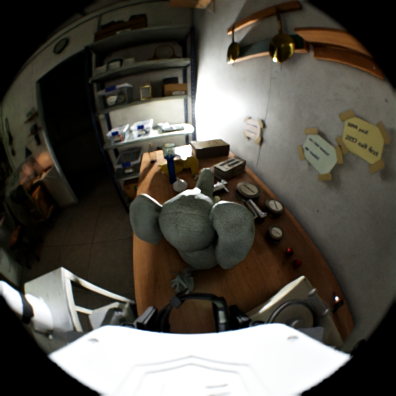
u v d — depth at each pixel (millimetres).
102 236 1269
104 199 1736
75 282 310
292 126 326
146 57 812
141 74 932
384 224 82
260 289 238
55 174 1181
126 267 1042
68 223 1342
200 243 174
